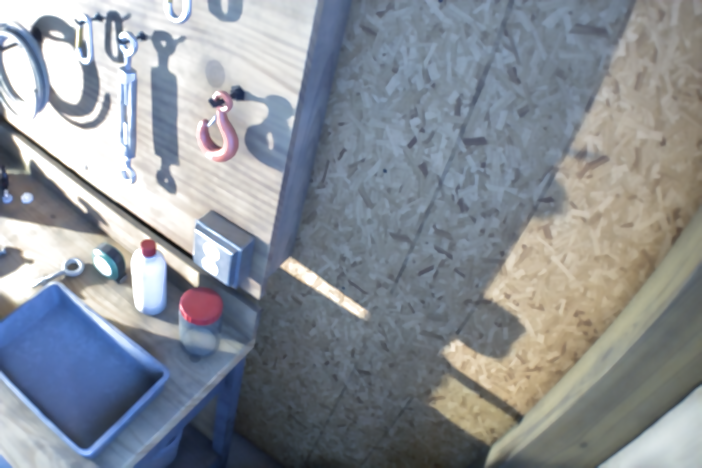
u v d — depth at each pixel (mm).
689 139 536
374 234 957
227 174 866
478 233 824
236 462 1726
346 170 920
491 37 649
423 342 1025
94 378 965
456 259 876
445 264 896
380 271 996
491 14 631
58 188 1285
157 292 1051
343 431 1382
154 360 958
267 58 695
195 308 975
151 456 1039
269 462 1744
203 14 717
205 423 1483
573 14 562
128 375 985
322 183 968
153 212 1062
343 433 1387
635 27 517
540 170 705
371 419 1273
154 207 1050
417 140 805
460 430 1097
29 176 1347
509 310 860
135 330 1066
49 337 1010
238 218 908
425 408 1128
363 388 1223
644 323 592
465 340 956
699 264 493
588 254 718
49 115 1128
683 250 566
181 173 938
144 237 1137
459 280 895
